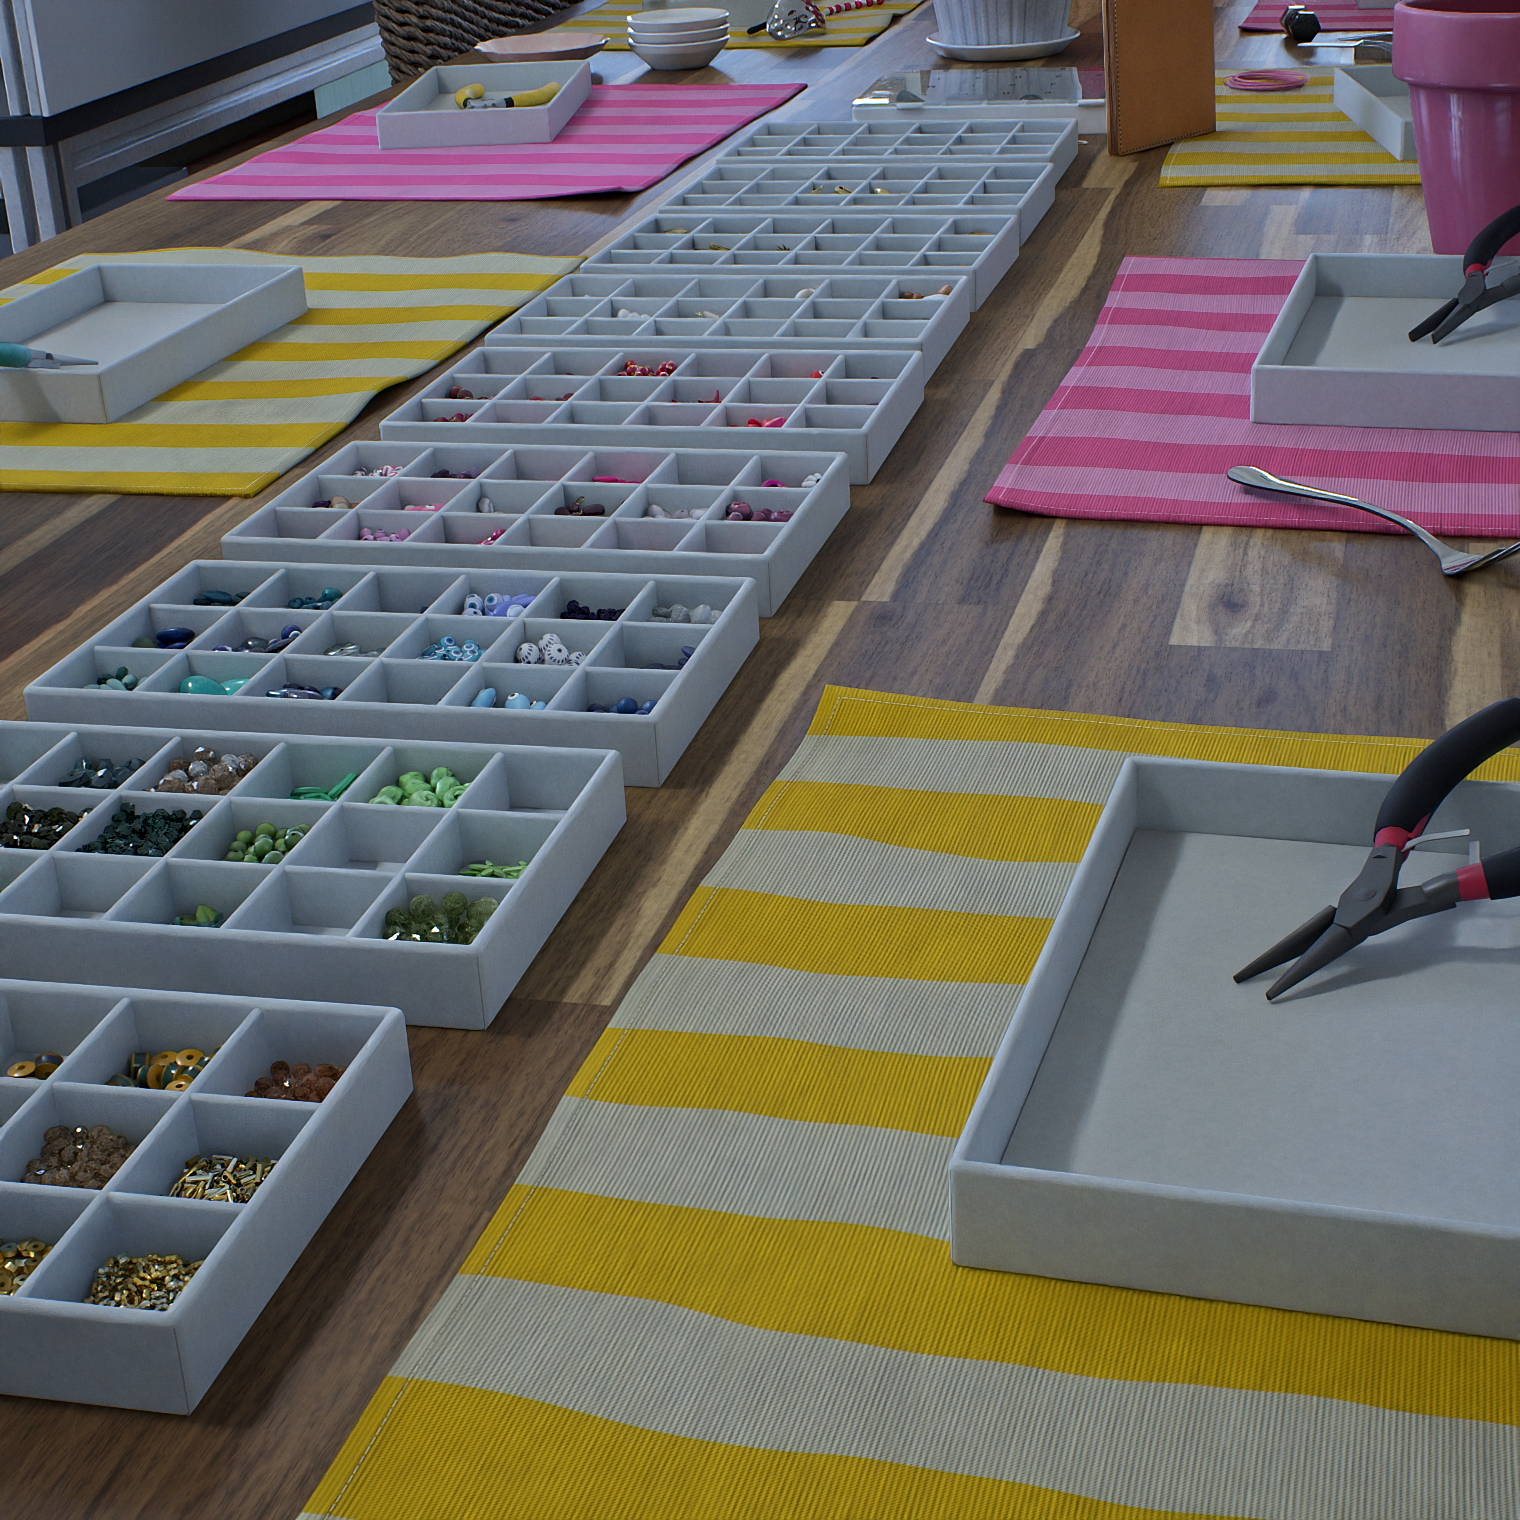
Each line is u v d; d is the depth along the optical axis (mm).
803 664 854
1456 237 1305
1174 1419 483
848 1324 516
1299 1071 589
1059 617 882
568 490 986
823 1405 493
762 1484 472
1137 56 1626
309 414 1165
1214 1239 510
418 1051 629
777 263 1343
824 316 1241
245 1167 569
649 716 759
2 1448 496
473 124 1793
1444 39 1252
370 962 636
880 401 1101
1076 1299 520
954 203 1454
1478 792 678
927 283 1263
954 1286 526
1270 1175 550
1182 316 1240
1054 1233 521
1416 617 863
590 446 1022
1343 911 629
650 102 1931
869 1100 595
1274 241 1394
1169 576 914
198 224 1598
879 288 1270
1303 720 788
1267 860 689
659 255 1359
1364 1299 505
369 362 1247
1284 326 1143
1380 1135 562
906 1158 571
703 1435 486
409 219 1577
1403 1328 505
